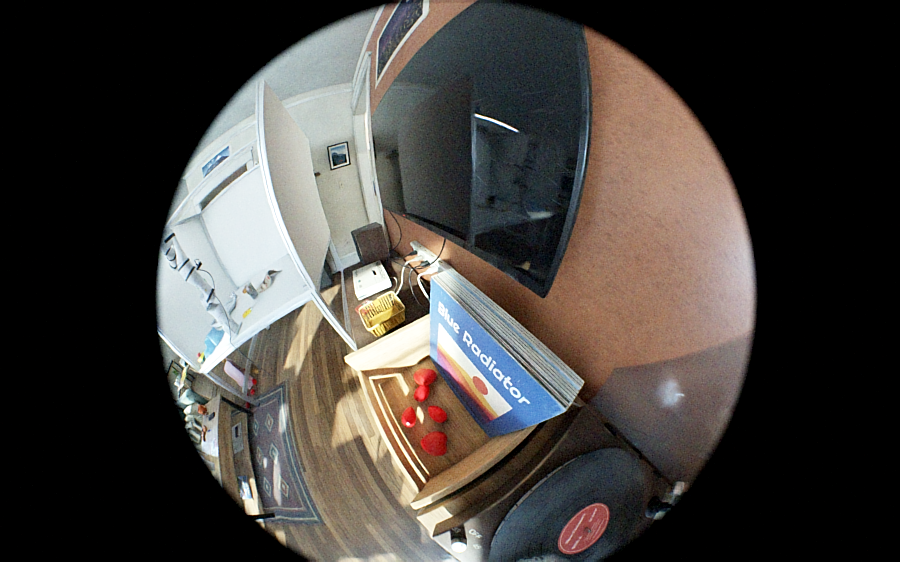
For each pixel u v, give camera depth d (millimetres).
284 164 292
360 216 1842
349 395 854
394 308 686
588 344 238
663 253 82
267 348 974
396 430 305
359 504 290
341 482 376
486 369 245
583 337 245
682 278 62
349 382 926
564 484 87
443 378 455
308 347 1092
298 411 650
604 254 165
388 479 480
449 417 370
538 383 160
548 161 120
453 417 370
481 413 313
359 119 919
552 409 146
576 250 203
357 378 958
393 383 439
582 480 81
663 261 85
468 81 97
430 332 417
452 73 94
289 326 1247
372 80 288
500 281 392
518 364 182
